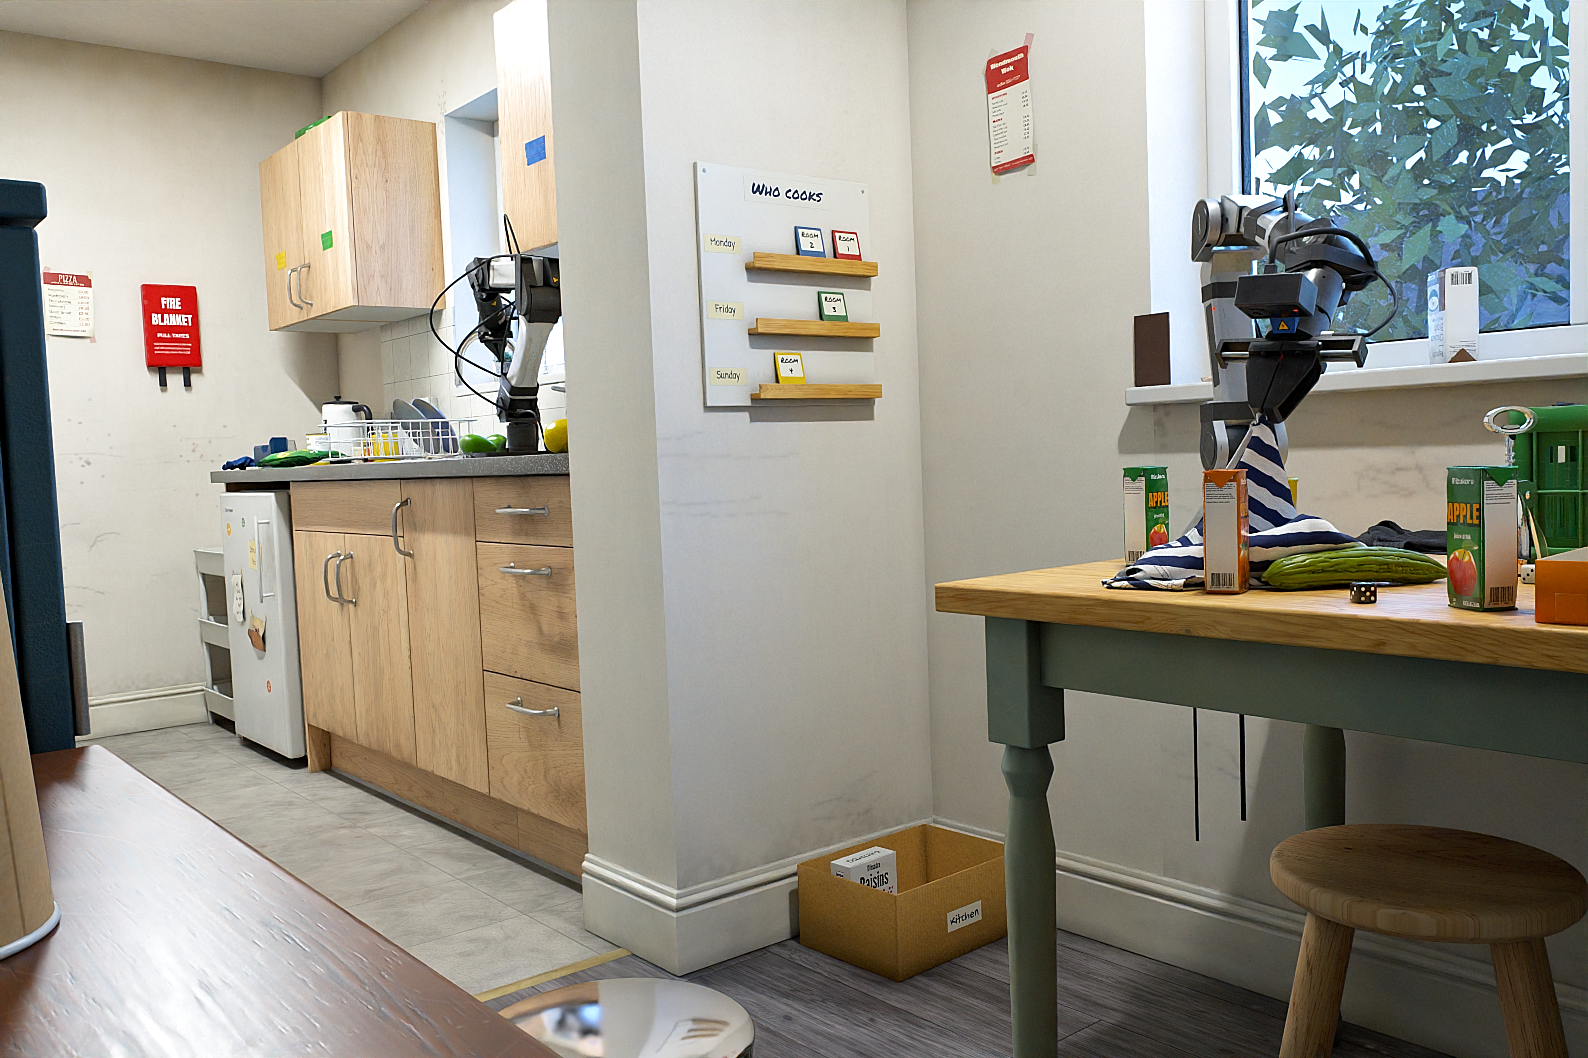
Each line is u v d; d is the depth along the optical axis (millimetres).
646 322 2191
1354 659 1136
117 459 4525
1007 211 2376
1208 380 2138
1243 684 1222
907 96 2545
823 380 2409
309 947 304
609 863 2405
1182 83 2194
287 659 3873
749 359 2298
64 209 4402
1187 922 2161
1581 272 1803
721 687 2291
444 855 2979
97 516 4489
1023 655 1405
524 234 3152
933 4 2481
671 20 2191
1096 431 2256
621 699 2340
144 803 446
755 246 2300
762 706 2351
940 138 2491
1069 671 1382
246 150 4774
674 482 2217
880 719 2539
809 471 2408
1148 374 2155
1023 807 1436
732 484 2296
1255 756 2061
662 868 2273
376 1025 260
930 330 2548
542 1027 1099
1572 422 1310
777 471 2360
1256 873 2074
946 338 2516
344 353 4948
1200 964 2147
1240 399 1631
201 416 4698
